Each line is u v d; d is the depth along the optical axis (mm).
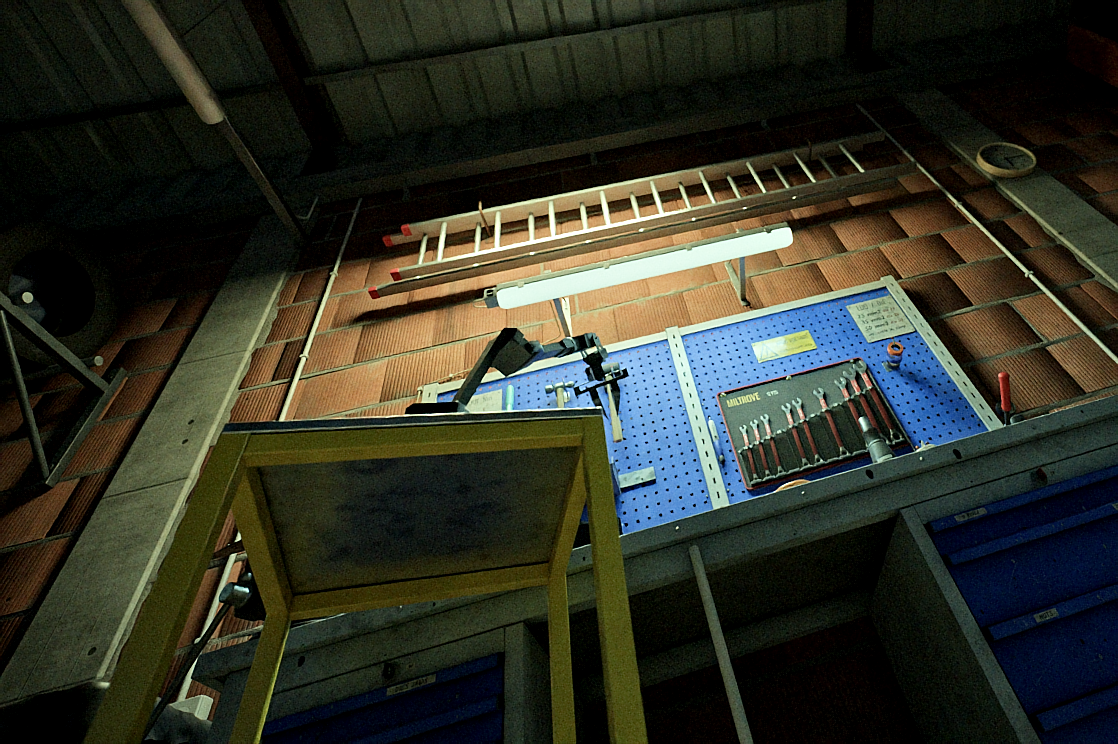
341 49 4016
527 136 3977
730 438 2083
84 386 2564
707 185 3148
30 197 4057
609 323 2626
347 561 939
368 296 2882
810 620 1576
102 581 1890
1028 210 3001
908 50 4872
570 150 3686
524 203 3120
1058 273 2658
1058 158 3352
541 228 3207
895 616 1367
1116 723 929
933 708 1251
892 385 2214
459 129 4455
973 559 1129
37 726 979
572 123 4324
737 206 3021
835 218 3084
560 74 4445
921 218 3034
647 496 1951
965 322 2481
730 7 4472
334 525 874
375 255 3131
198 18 3747
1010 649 1015
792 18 4624
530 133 4324
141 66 3804
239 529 780
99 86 3806
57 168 4001
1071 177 3204
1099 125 3587
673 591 1334
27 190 4023
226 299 2911
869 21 4546
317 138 4051
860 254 2855
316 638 1085
